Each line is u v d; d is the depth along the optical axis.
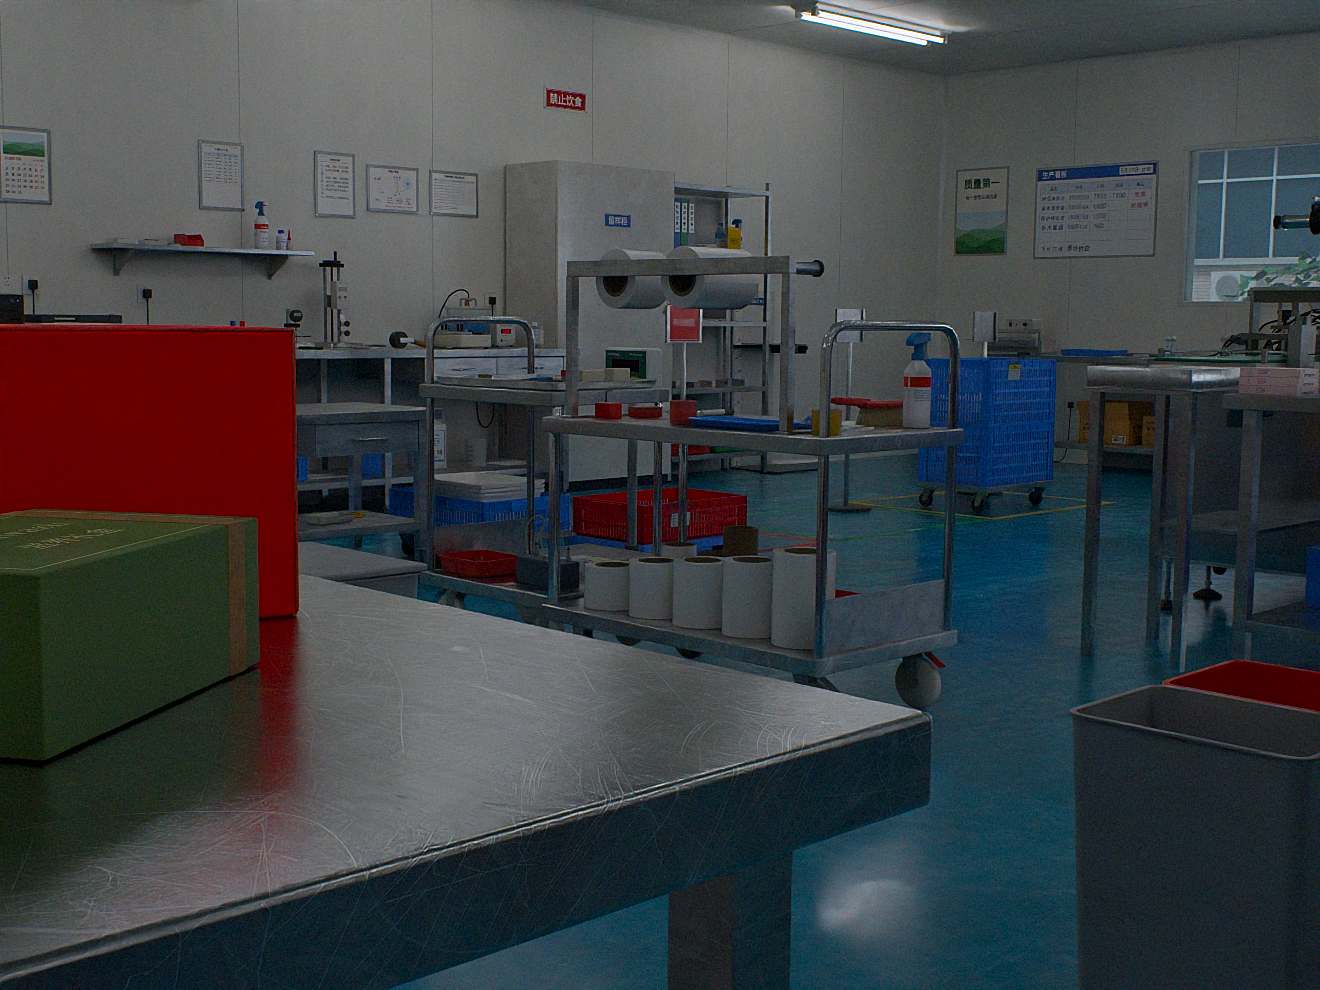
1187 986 2.036
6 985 0.390
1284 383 4.148
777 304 10.618
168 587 0.646
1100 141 10.829
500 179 8.908
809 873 2.799
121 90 7.333
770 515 7.932
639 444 9.182
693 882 0.563
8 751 0.568
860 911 2.622
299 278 8.068
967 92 11.552
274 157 7.911
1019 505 8.489
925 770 0.655
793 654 3.668
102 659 0.600
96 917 0.423
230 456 0.821
